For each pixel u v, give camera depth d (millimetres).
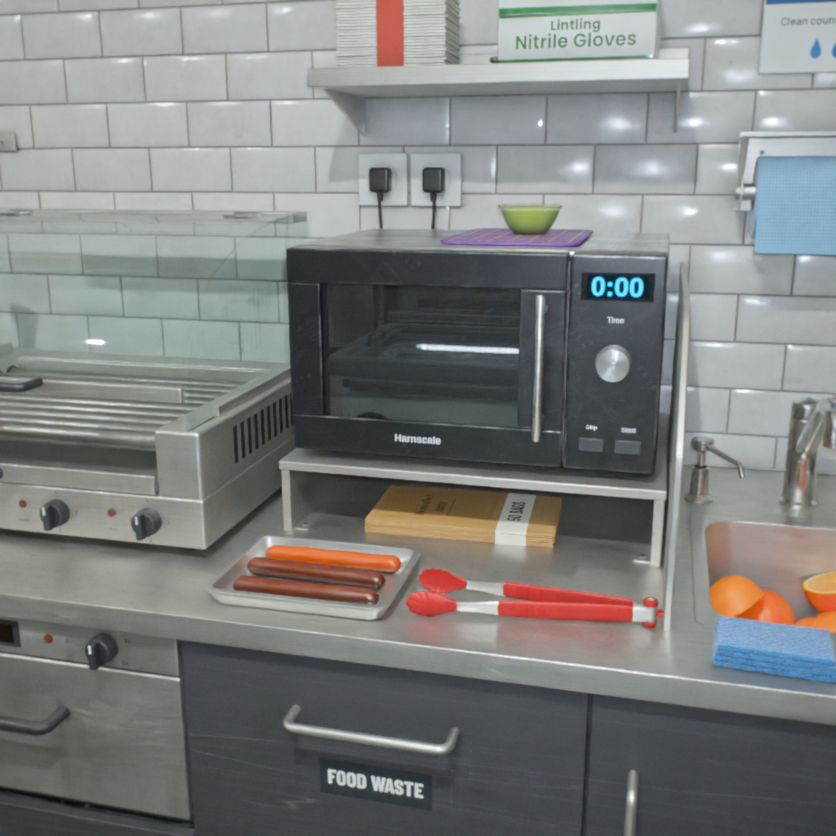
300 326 1226
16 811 1209
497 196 1545
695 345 1525
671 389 1535
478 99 1513
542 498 1360
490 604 1032
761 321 1490
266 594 1052
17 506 1242
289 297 1219
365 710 1039
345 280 1195
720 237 1474
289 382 1423
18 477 1228
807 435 1282
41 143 1723
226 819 1127
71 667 1127
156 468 1273
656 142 1465
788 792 940
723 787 956
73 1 1639
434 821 1053
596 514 1351
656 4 1266
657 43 1305
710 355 1522
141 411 1342
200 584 1129
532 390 1170
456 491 1390
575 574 1154
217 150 1644
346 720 1049
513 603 1029
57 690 1142
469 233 1355
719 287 1493
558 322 1141
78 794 1175
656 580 1137
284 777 1090
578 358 1146
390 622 1034
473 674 978
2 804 1212
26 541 1259
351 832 1086
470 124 1525
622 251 1134
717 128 1436
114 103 1673
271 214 1450
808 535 1298
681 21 1411
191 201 1681
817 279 1454
